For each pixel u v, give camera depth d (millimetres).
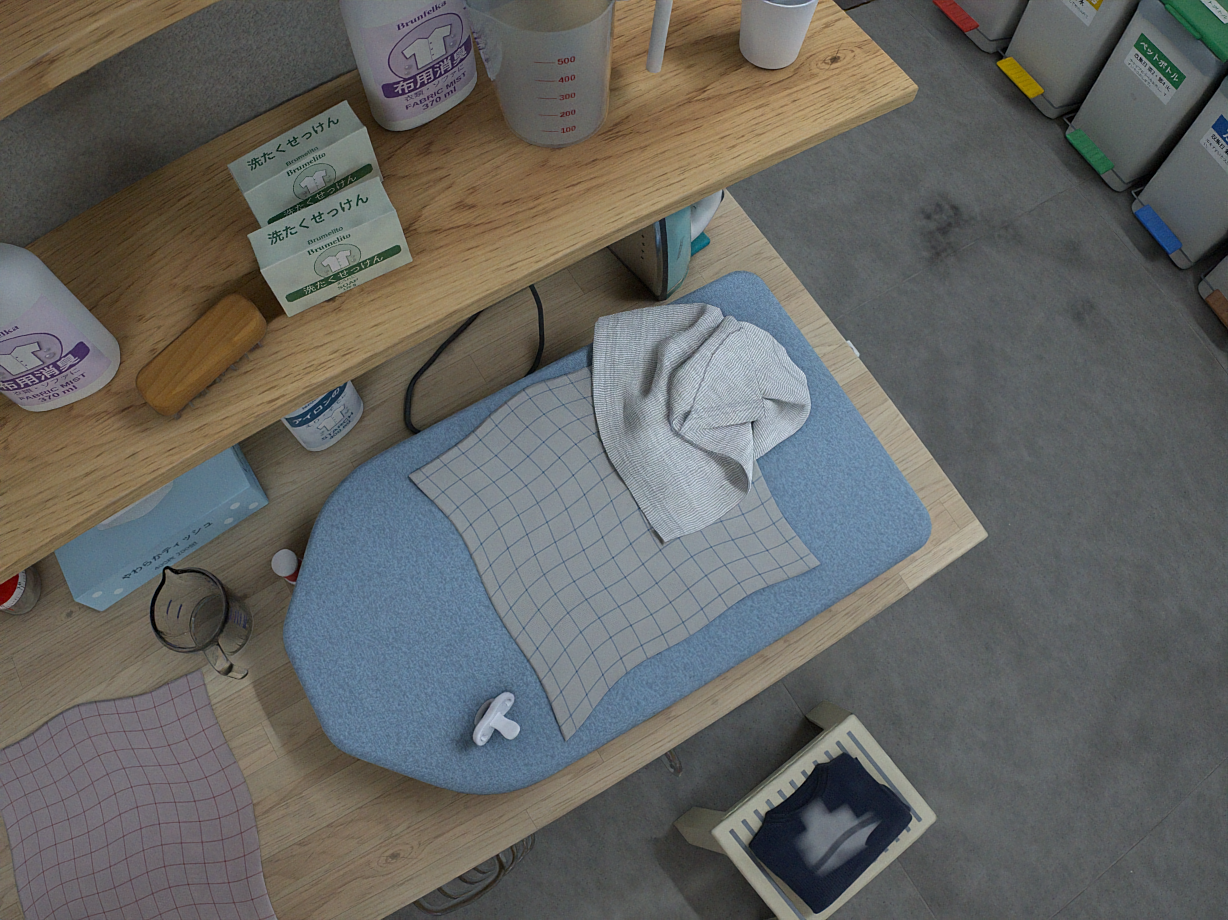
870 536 872
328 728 800
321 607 836
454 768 790
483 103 664
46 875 809
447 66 619
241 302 564
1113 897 1589
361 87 670
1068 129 2193
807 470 894
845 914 1587
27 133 552
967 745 1699
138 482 556
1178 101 1811
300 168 574
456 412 998
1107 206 2158
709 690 901
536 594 845
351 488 877
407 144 650
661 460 869
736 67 683
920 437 1921
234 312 561
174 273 610
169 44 568
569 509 873
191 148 662
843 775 1434
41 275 479
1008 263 2082
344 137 577
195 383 550
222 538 943
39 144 567
